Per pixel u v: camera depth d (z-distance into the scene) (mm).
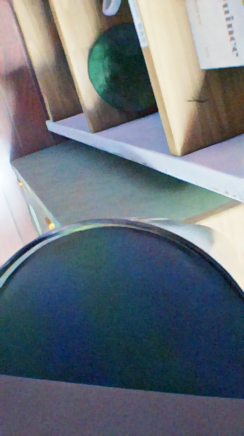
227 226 478
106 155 945
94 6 763
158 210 567
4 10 1146
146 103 811
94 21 768
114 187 713
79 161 965
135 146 619
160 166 555
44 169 991
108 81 791
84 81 785
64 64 1126
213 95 495
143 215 565
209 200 550
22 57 1186
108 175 791
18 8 1064
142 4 451
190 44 475
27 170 1035
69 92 1145
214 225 472
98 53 767
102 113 807
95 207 647
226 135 511
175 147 498
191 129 496
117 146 693
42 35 1095
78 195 728
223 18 412
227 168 418
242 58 408
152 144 598
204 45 459
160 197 609
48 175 925
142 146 604
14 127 1218
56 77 1127
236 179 396
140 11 453
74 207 675
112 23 778
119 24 765
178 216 530
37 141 1245
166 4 458
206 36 449
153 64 471
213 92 495
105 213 612
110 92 789
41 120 1236
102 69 779
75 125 984
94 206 653
